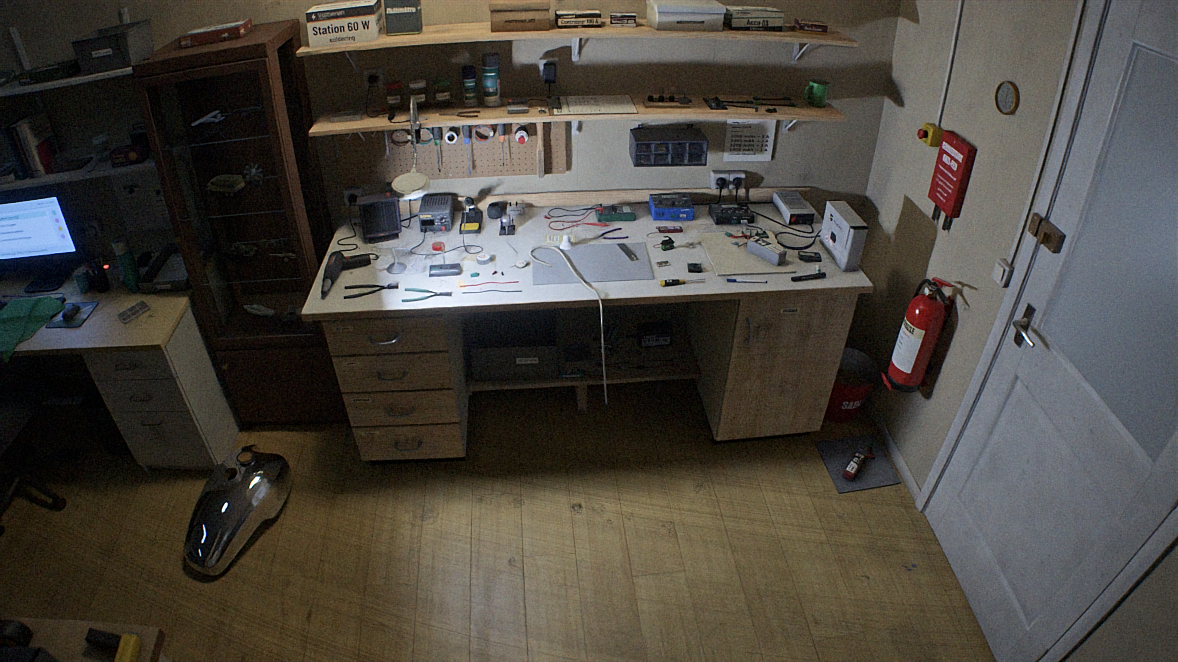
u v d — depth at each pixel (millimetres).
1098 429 1570
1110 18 1386
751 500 2632
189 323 2433
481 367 2863
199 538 2202
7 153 2310
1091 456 1594
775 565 2376
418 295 2266
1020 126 1842
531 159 2670
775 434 2794
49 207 2303
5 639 1063
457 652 2072
